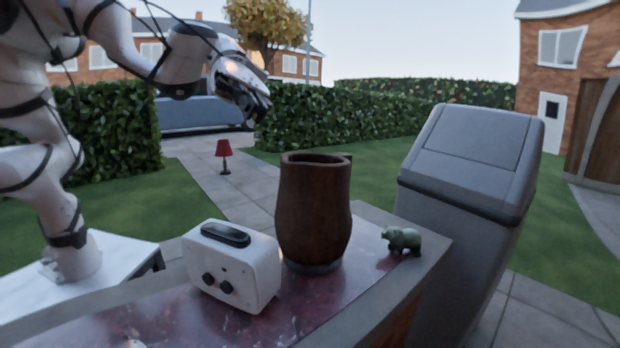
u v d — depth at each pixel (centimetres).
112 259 58.3
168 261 112.3
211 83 37.0
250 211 174.8
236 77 35.6
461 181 52.4
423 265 37.7
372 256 39.9
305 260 33.1
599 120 243.9
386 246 42.9
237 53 42.9
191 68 44.9
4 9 28.0
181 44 40.5
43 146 38.8
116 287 27.4
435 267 39.1
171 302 27.1
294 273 35.1
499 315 82.3
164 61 42.5
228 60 39.6
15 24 29.4
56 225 42.3
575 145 280.4
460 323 54.6
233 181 236.4
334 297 30.7
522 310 81.7
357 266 37.2
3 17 28.2
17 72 33.3
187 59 42.9
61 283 43.6
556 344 62.0
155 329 22.5
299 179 29.9
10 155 32.5
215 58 41.8
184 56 42.2
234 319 26.1
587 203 203.9
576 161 282.6
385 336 41.4
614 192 244.6
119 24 36.6
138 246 66.9
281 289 31.7
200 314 26.1
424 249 42.2
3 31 28.9
